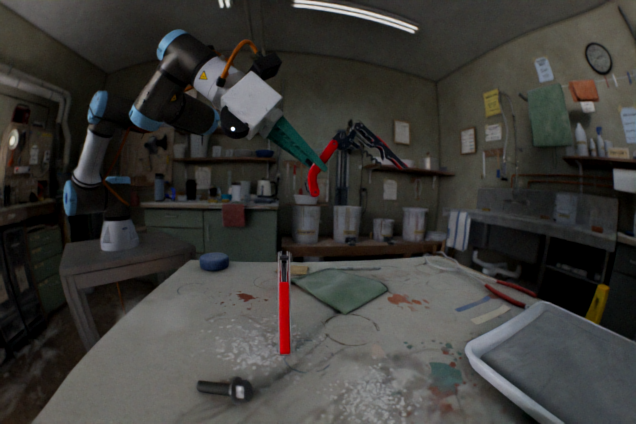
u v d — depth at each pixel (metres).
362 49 2.055
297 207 2.052
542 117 0.800
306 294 0.377
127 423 0.073
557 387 0.058
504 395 0.109
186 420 0.108
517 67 1.165
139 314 0.242
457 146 2.281
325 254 2.064
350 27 1.685
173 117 0.294
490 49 1.410
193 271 0.439
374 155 2.486
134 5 0.826
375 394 0.159
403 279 0.448
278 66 0.292
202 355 0.197
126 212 0.482
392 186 2.566
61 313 0.818
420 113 2.521
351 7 1.349
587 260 0.597
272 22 1.627
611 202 0.383
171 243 0.581
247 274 0.454
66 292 0.253
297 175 2.375
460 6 1.001
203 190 2.229
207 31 1.626
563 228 0.704
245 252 1.715
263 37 1.761
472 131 1.983
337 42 1.965
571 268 0.631
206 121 0.365
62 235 1.012
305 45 2.048
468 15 1.070
